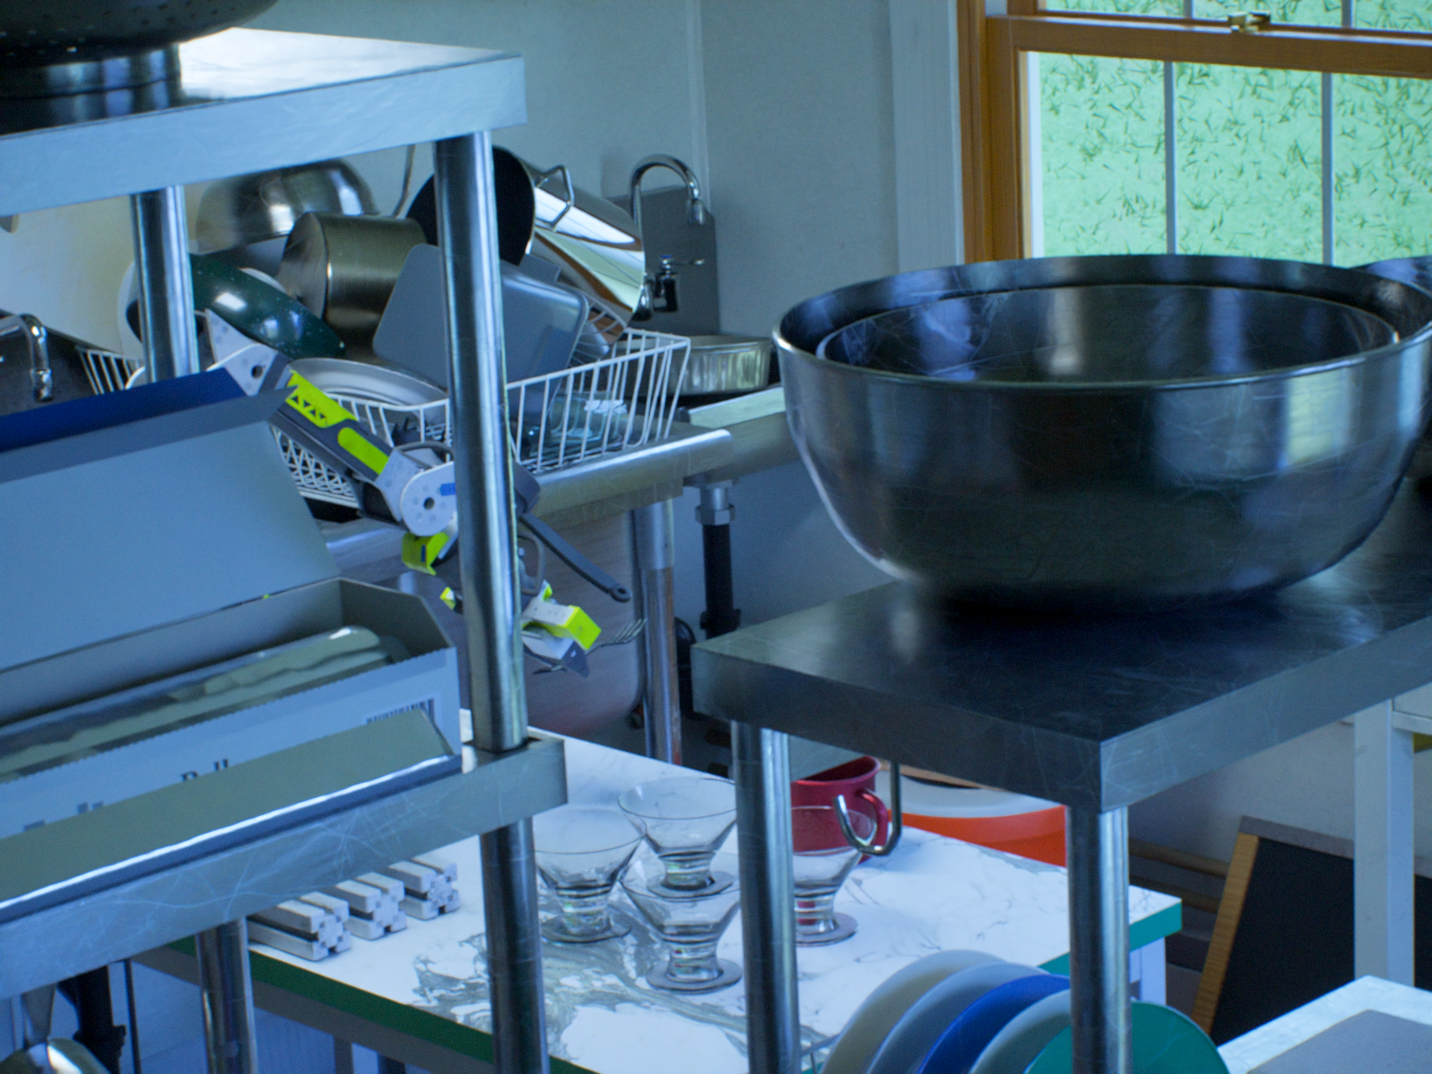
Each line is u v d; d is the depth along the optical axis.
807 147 4.934
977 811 4.212
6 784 1.406
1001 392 1.518
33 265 4.209
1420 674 1.584
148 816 1.449
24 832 1.416
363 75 1.479
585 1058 2.721
